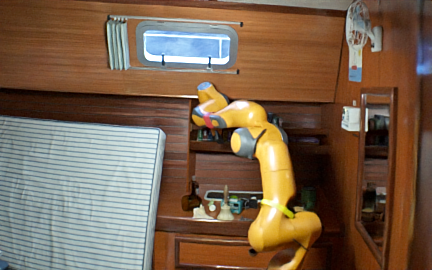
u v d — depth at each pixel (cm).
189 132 195.8
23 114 201.5
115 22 148.1
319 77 177.7
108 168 140.7
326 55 172.4
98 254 125.3
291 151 195.2
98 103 212.6
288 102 229.6
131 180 138.9
